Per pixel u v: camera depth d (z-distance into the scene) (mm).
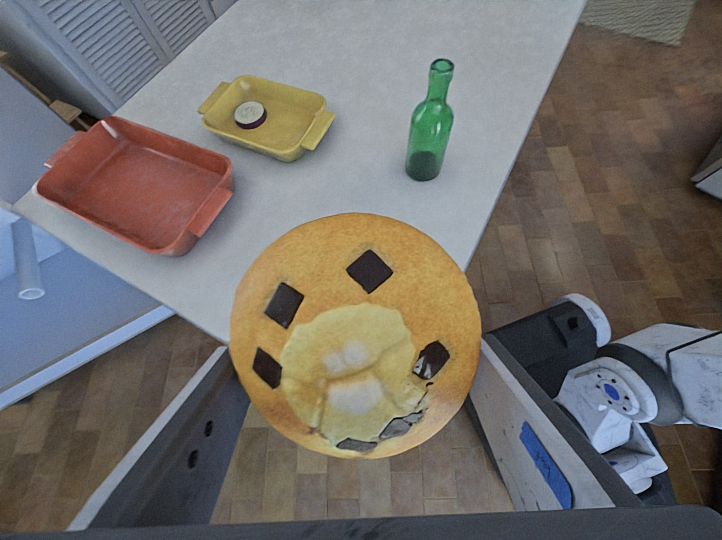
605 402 558
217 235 515
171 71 694
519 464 71
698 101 1552
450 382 81
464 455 1028
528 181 1433
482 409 92
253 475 1046
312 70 663
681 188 1367
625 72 1664
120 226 526
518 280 1251
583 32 1813
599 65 1698
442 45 666
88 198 556
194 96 655
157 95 665
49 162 534
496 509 966
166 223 523
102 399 1177
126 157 590
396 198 520
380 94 620
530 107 580
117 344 1148
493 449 85
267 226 516
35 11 1162
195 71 688
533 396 70
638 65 1678
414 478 1012
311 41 702
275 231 511
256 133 591
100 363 1232
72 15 1257
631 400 498
